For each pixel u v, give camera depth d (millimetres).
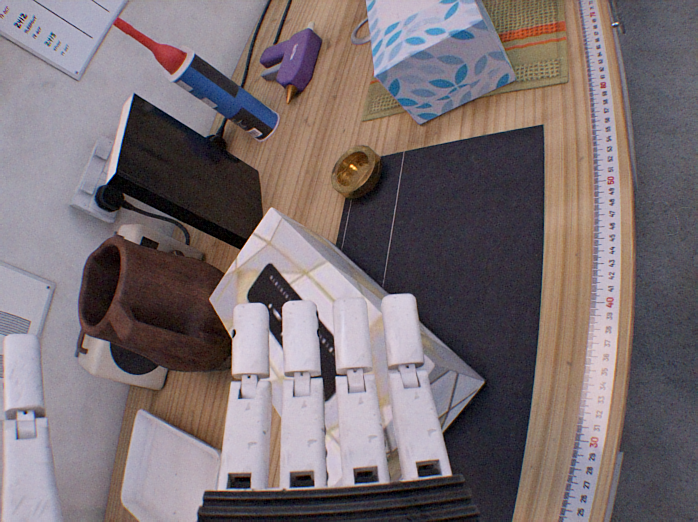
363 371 172
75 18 570
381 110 509
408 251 417
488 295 353
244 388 160
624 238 298
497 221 371
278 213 406
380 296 359
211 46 789
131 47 659
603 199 318
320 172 539
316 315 176
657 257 1032
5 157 508
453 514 98
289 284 361
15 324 516
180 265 454
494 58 381
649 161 1122
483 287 358
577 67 370
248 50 825
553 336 309
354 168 483
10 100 508
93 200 592
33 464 102
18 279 523
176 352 399
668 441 858
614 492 753
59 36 553
